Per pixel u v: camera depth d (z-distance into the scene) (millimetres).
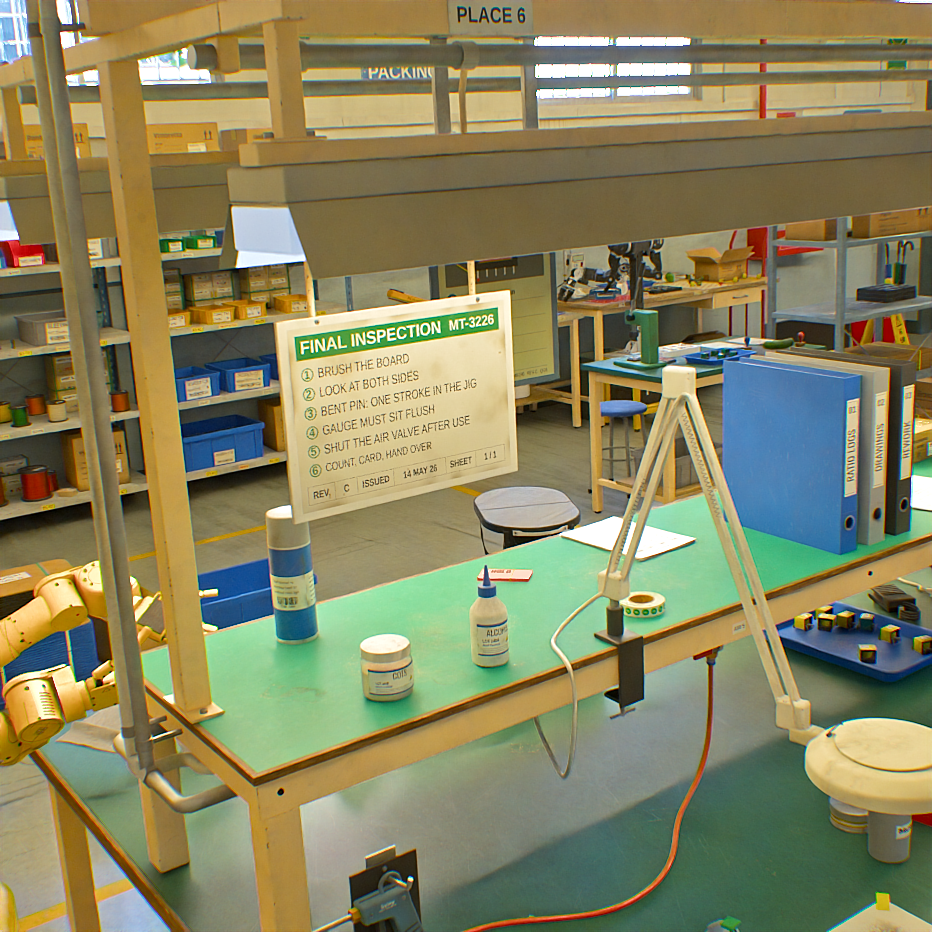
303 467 1387
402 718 1632
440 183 1203
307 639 1904
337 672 1787
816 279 10176
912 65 10339
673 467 5708
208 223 1987
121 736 1767
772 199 1444
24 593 4277
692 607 1958
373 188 1161
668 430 1705
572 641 1851
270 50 1143
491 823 2023
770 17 2078
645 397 7906
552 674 1753
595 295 8278
